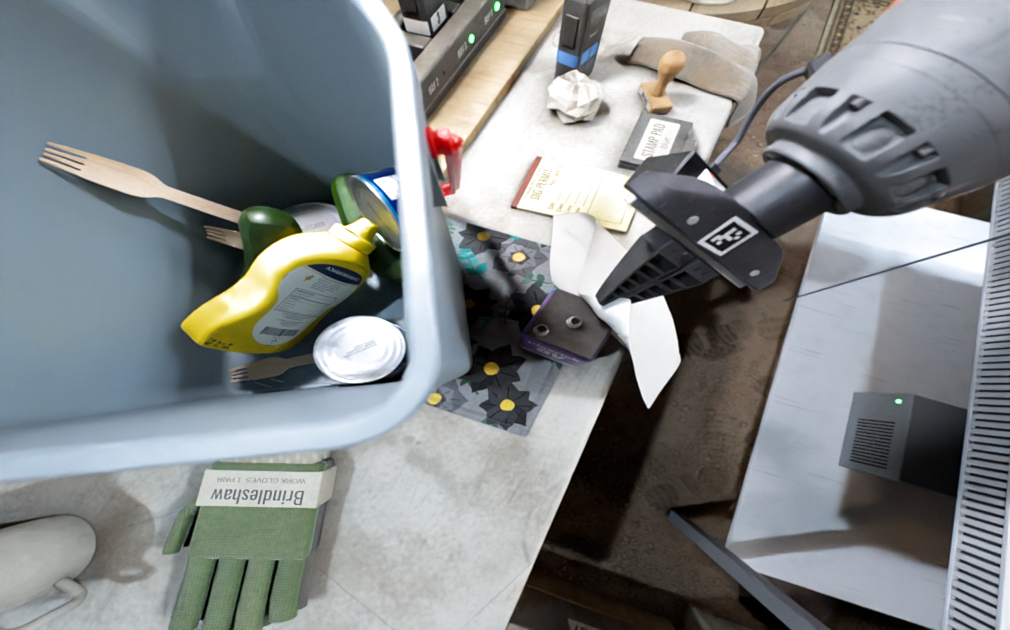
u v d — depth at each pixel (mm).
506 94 479
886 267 969
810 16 1593
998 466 381
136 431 122
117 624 298
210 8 206
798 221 177
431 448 343
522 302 387
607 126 464
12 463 96
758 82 1469
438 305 117
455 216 421
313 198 384
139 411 234
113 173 249
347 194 325
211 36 220
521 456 342
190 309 328
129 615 300
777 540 767
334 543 318
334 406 148
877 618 915
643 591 927
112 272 269
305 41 208
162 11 206
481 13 438
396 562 314
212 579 297
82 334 244
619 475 1011
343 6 166
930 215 1021
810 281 953
